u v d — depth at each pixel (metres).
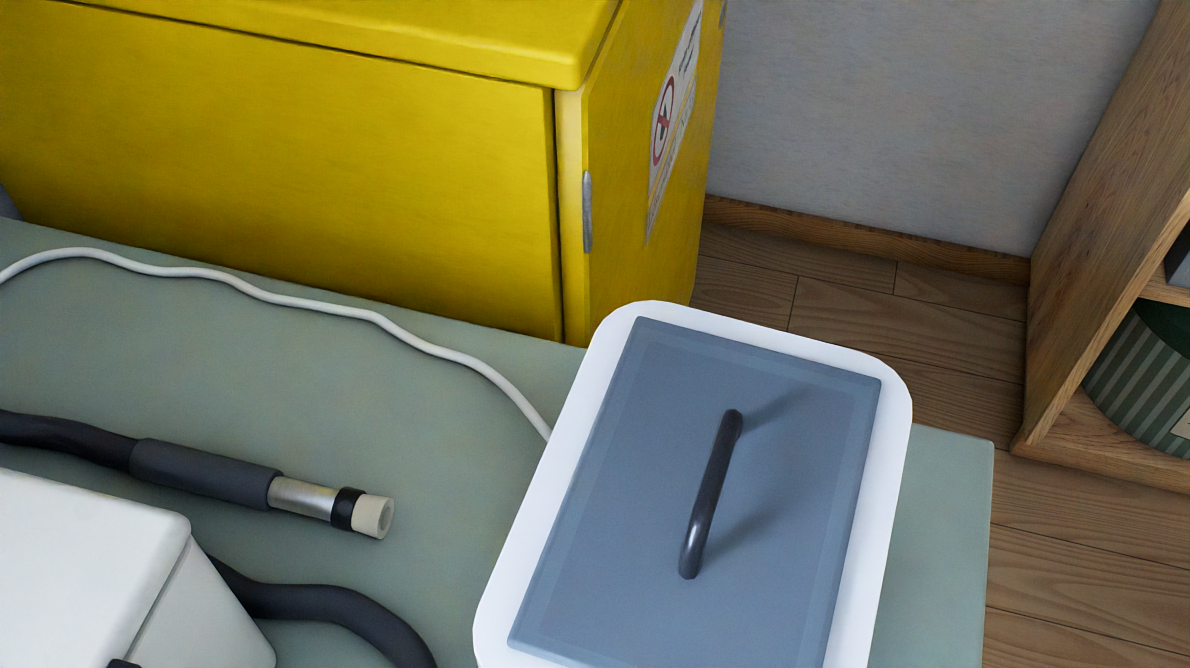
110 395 0.632
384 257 0.692
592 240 0.640
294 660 0.533
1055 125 1.593
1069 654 1.451
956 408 1.701
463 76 0.545
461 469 0.602
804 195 1.852
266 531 0.578
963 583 0.560
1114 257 1.333
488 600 0.419
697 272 1.877
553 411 0.627
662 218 0.977
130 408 0.627
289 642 0.539
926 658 0.535
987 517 0.585
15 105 0.671
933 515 0.585
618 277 0.795
